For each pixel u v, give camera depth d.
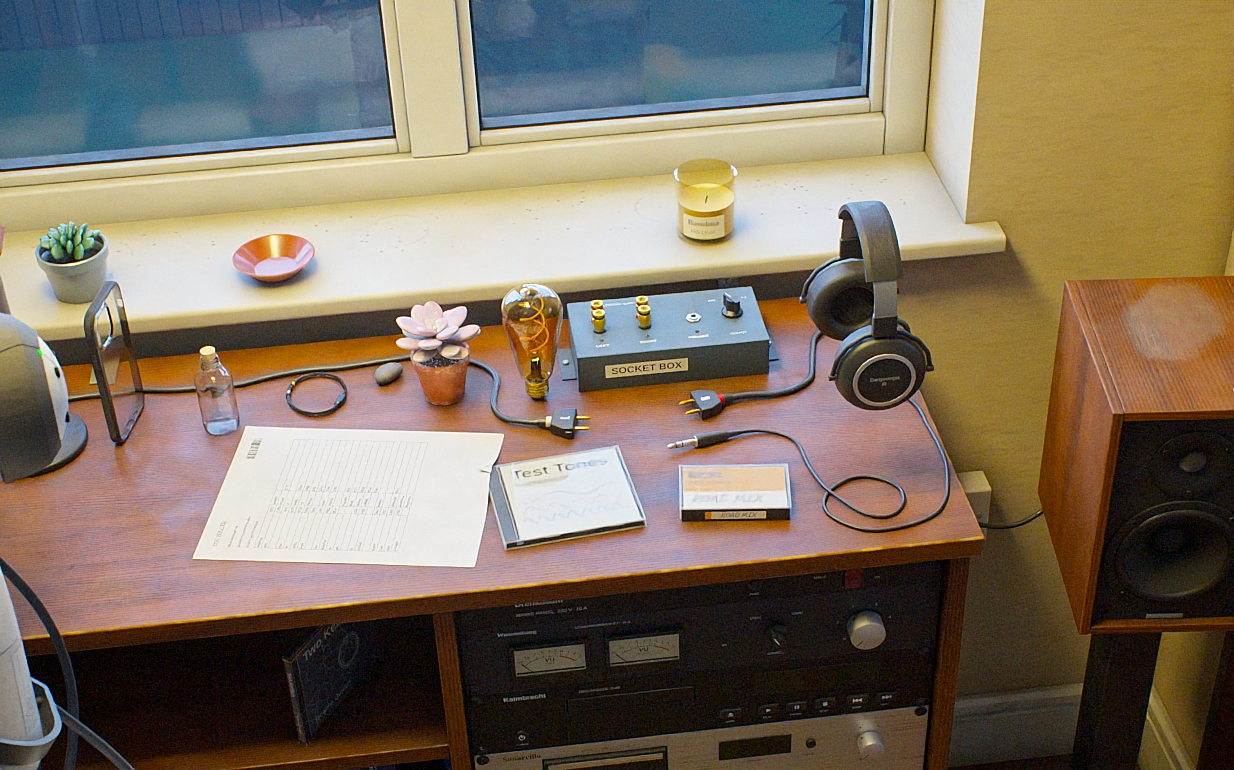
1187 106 2.120
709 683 1.914
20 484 1.932
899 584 1.865
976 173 2.138
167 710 1.965
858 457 1.920
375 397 2.036
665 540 1.823
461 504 1.878
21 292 2.125
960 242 2.147
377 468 1.932
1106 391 1.916
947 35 2.171
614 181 2.287
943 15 2.179
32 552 1.842
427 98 2.198
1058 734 2.696
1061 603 2.561
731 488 1.861
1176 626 2.060
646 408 2.002
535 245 2.170
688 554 1.805
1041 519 2.465
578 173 2.281
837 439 1.946
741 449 1.938
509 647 1.846
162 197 2.233
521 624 1.835
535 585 1.779
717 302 2.083
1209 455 1.936
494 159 2.256
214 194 2.239
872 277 1.760
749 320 2.052
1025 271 2.227
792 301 2.164
